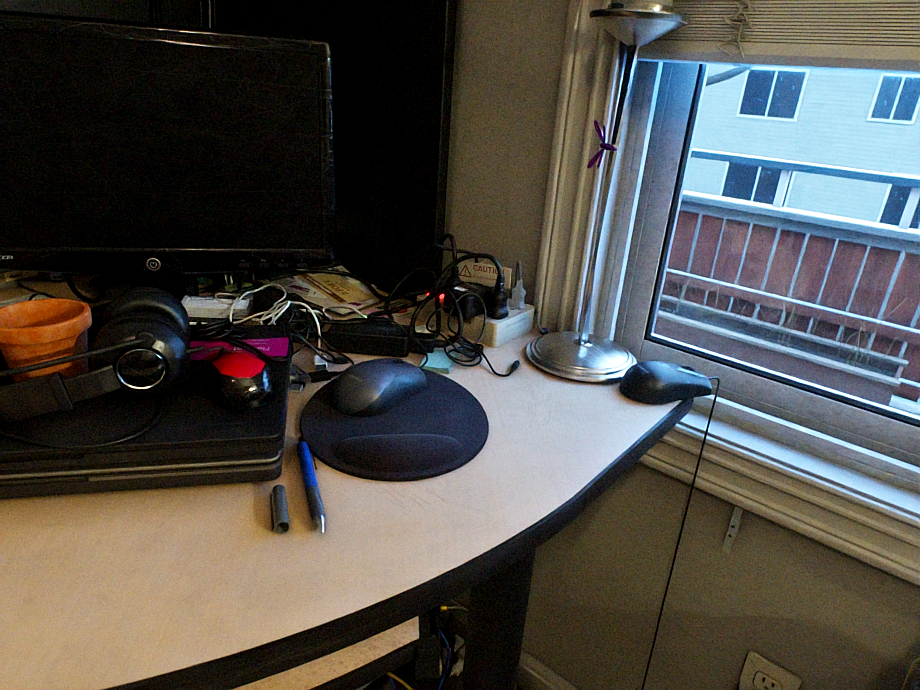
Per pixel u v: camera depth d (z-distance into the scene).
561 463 0.611
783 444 0.811
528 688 1.197
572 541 1.037
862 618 0.765
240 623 0.410
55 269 0.800
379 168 0.972
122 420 0.535
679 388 0.745
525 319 0.906
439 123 0.872
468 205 0.984
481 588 0.763
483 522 0.521
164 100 0.759
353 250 1.066
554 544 1.065
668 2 0.653
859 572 0.752
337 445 0.597
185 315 0.619
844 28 0.609
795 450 0.800
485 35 0.881
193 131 0.780
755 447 0.799
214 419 0.547
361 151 0.988
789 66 0.652
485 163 0.941
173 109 0.765
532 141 0.879
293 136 0.809
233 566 0.456
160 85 0.752
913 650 0.736
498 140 0.915
